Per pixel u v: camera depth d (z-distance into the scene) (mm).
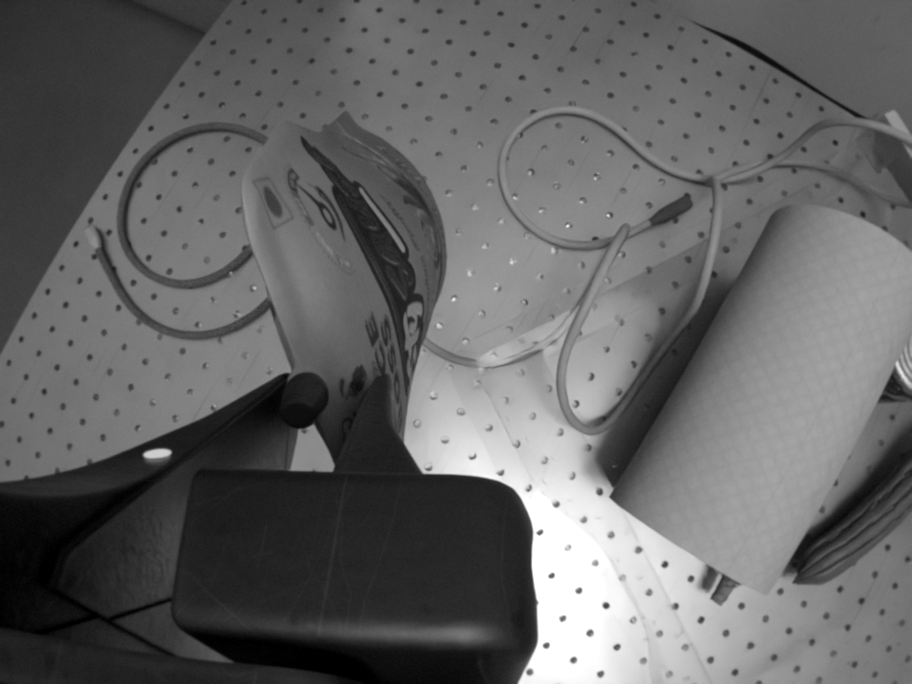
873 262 357
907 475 460
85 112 1342
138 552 78
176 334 514
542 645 481
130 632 75
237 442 113
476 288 524
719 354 392
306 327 132
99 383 516
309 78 555
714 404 376
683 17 561
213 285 527
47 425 510
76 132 1334
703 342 420
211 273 523
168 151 546
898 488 456
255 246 118
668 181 536
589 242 522
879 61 474
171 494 88
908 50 445
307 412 119
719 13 535
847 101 540
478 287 524
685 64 554
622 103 548
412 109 549
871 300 355
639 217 532
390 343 175
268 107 551
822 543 466
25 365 519
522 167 539
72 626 64
